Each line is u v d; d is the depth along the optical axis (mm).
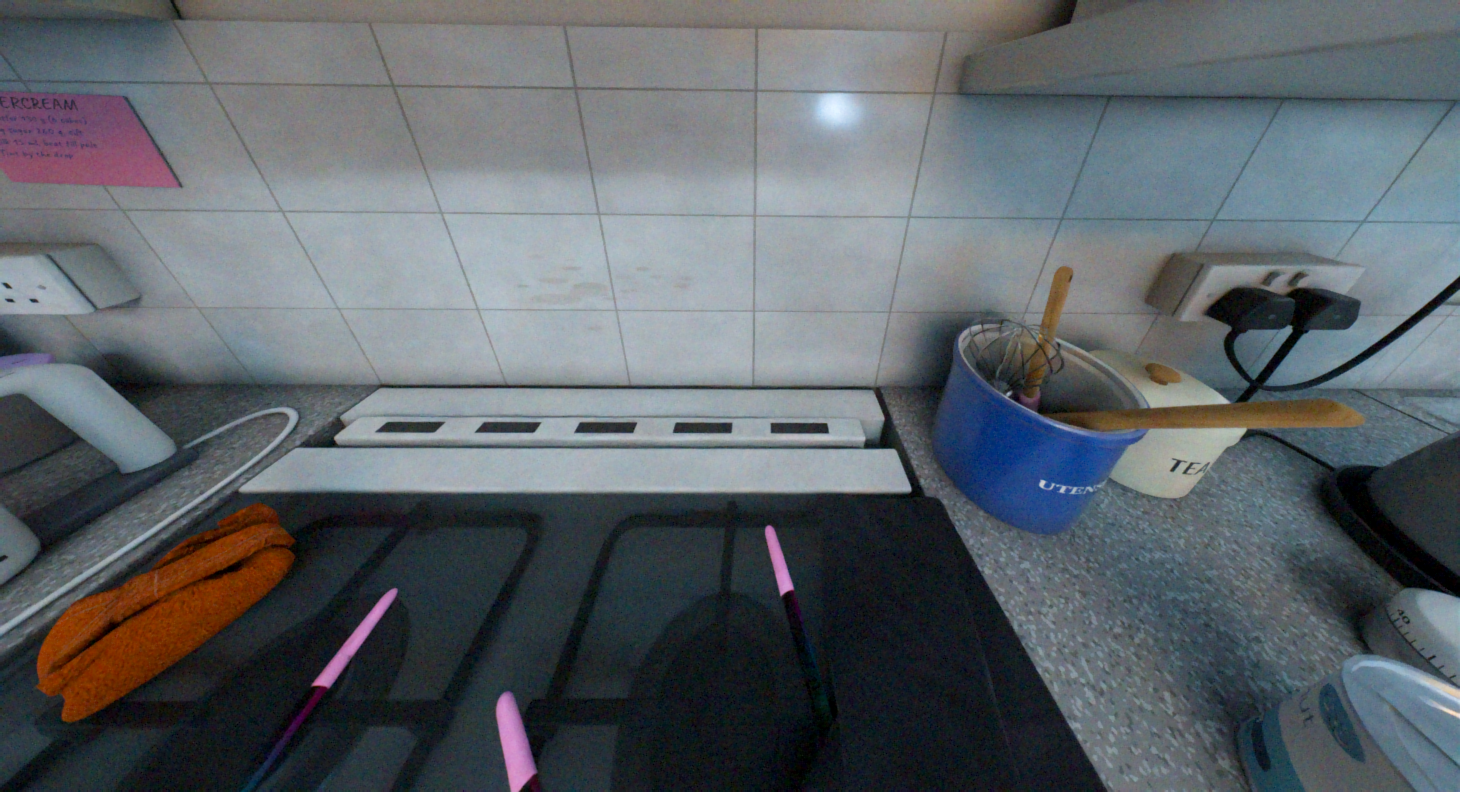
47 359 321
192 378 397
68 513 261
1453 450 244
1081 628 217
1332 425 141
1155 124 290
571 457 317
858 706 181
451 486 291
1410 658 194
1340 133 294
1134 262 343
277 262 337
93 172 299
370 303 357
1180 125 291
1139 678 198
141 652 186
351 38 261
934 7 262
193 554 217
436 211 317
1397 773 126
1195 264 321
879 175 306
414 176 304
